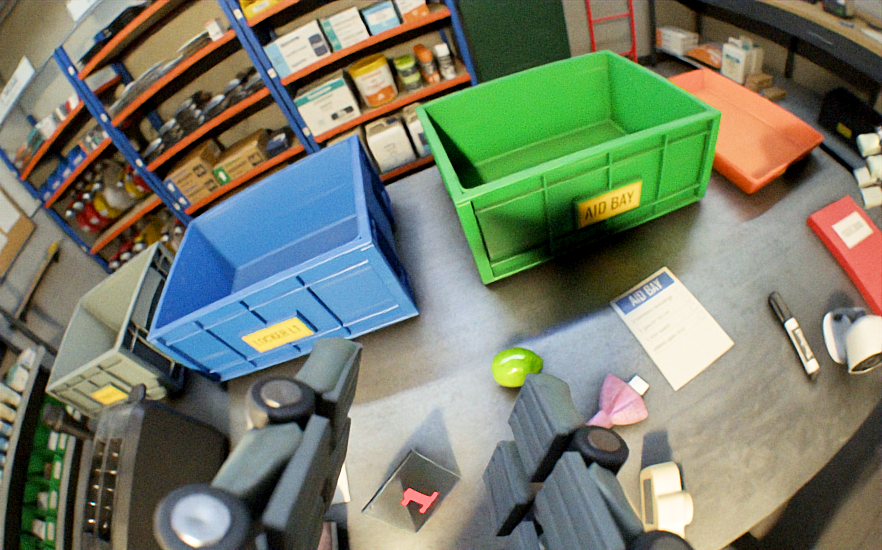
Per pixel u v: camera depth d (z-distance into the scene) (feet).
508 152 2.238
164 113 6.408
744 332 1.069
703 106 1.212
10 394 2.710
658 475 0.775
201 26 5.414
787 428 0.758
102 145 4.956
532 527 0.235
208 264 2.086
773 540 1.629
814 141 1.335
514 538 0.235
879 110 2.702
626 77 1.722
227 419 1.621
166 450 1.122
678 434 0.963
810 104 4.158
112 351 1.463
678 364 1.118
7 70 3.719
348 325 1.630
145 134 6.560
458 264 1.831
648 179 1.408
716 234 1.396
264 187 2.024
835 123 3.357
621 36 7.368
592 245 1.628
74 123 5.487
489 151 2.216
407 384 1.479
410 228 2.134
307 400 0.219
